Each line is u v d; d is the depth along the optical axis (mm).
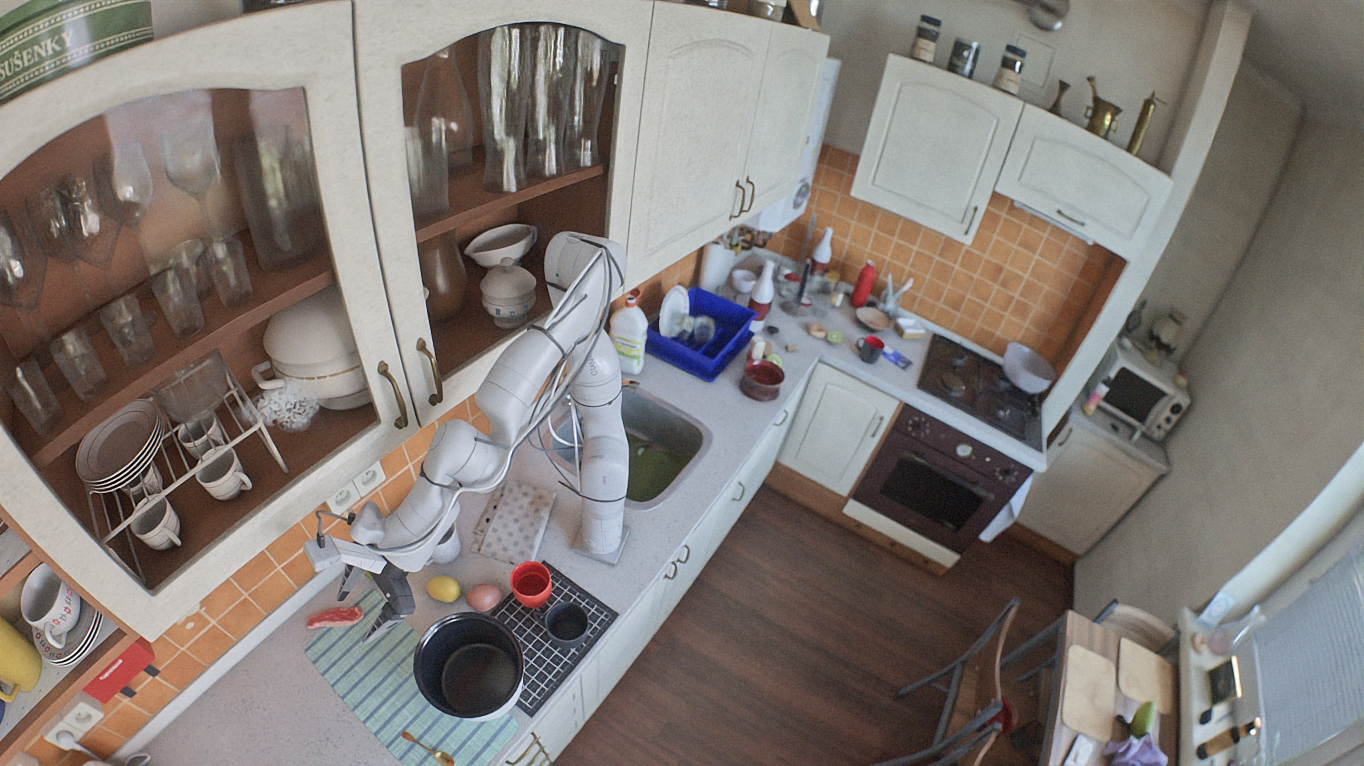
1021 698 1295
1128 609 1171
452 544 1053
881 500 2118
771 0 1099
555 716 1044
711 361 1638
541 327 643
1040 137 1310
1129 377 1770
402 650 896
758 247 2284
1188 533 1334
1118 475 1835
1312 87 701
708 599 1990
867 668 1796
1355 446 573
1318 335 831
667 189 991
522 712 853
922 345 2064
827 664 1805
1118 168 1189
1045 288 1783
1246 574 931
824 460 2197
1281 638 715
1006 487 1731
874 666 1803
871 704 1676
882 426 1942
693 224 1162
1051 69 1351
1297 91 836
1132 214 1226
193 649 663
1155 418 1705
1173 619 1194
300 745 681
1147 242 1298
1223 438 1308
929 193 1639
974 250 1898
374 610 947
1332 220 764
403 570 588
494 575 1076
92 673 284
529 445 1385
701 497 1329
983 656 1178
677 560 1370
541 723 965
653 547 1196
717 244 1960
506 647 927
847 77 1827
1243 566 941
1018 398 1866
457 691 855
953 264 1983
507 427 625
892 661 1822
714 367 1702
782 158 1467
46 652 244
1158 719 900
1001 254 1835
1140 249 1258
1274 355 1083
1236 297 1425
